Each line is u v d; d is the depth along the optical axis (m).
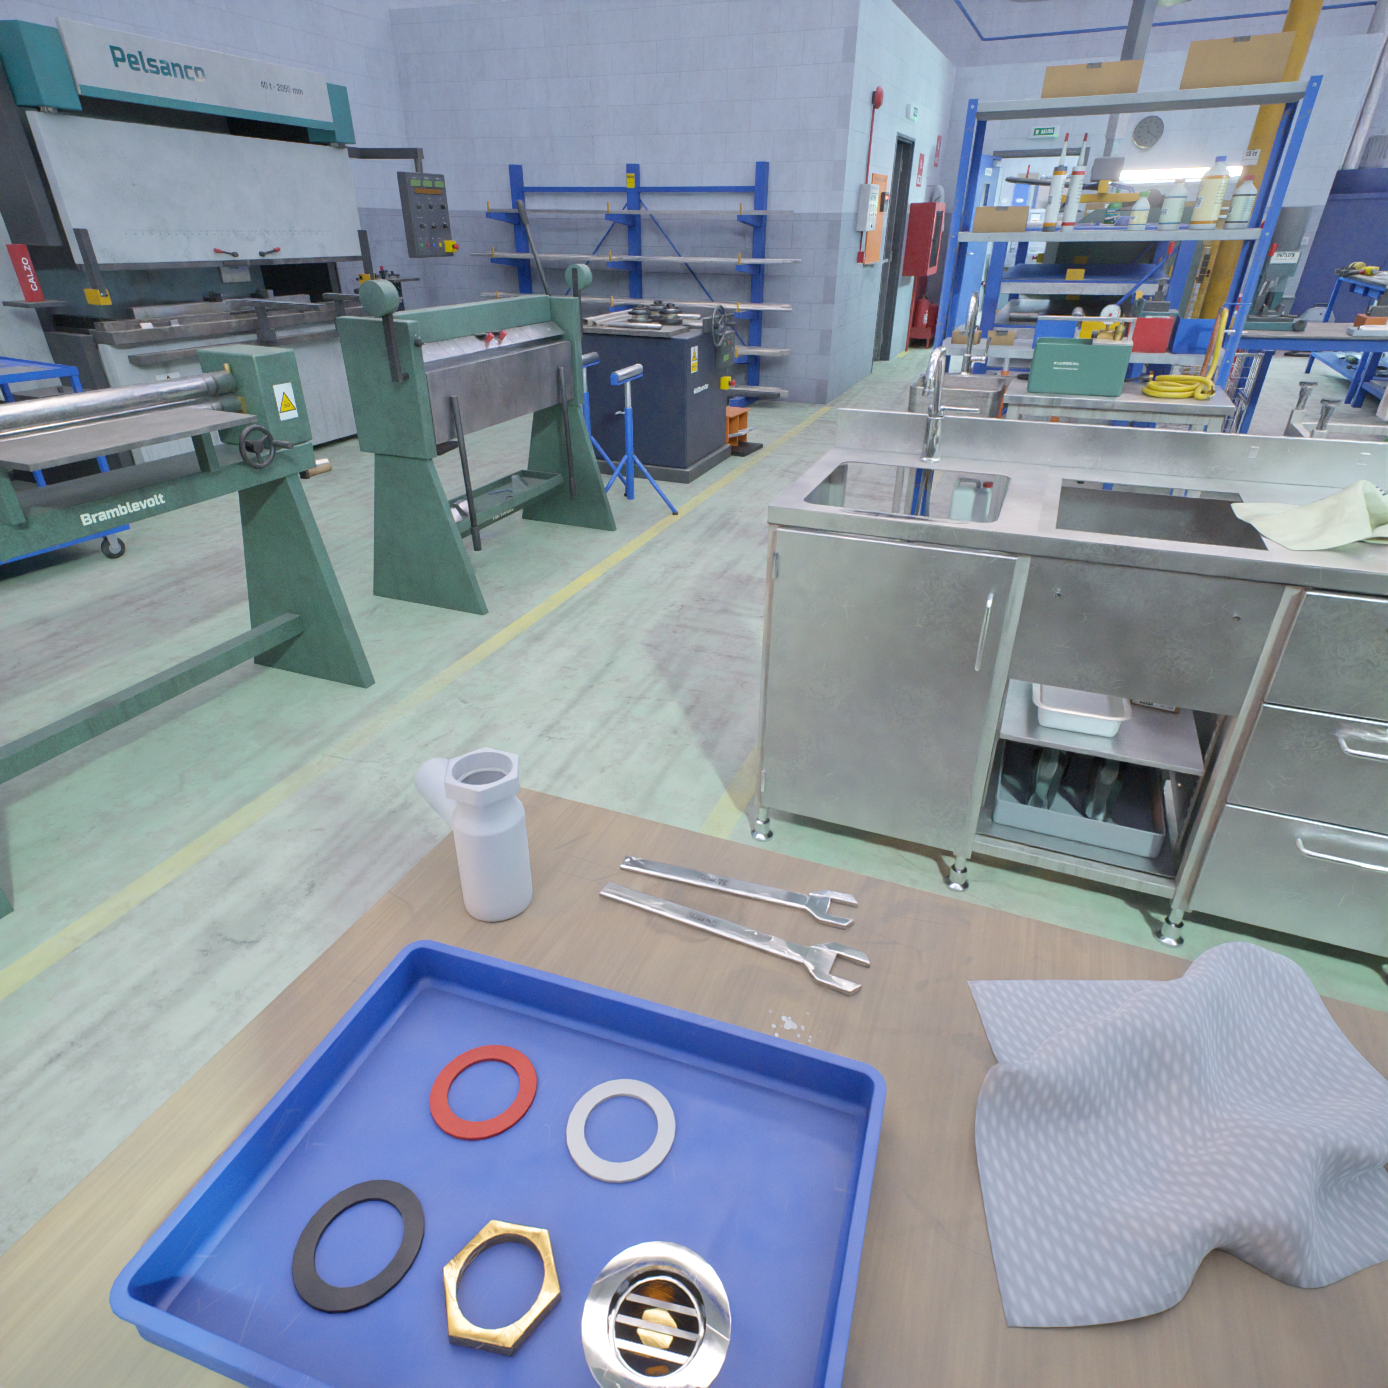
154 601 3.684
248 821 2.357
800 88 6.759
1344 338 4.457
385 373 3.230
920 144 9.379
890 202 9.323
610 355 5.244
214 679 3.074
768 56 6.750
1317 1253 0.514
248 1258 0.513
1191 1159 0.557
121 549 4.139
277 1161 0.562
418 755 2.646
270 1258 0.513
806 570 1.882
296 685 3.038
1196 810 1.954
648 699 2.962
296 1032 0.654
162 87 4.587
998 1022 0.663
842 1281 0.467
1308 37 6.080
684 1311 0.435
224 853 2.240
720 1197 0.542
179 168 4.823
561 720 2.835
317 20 7.036
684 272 7.671
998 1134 0.576
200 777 2.541
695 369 5.228
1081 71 3.216
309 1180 0.552
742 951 0.725
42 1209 1.459
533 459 4.550
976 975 0.705
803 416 7.241
